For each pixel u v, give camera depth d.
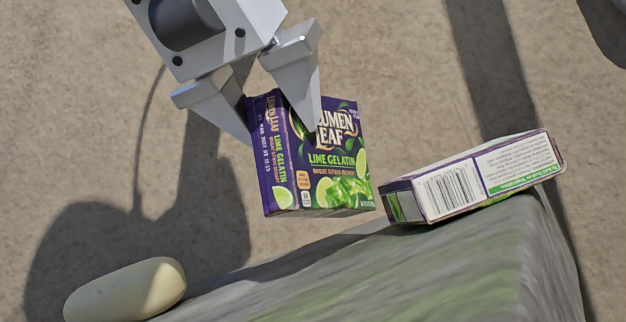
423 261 0.391
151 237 0.717
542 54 0.624
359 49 0.667
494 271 0.314
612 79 0.609
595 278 0.609
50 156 0.749
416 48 0.653
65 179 0.744
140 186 0.722
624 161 0.605
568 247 0.563
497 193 0.480
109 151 0.732
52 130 0.750
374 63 0.663
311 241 0.674
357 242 0.551
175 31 0.473
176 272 0.589
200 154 0.706
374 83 0.662
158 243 0.715
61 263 0.743
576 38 0.617
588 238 0.611
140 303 0.571
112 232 0.729
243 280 0.590
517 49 0.630
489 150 0.483
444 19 0.647
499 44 0.634
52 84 0.751
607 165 0.608
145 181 0.720
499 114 0.632
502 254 0.338
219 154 0.700
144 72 0.724
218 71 0.518
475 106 0.638
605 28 0.611
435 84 0.648
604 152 0.609
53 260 0.746
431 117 0.648
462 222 0.461
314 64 0.499
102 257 0.731
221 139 0.700
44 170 0.751
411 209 0.487
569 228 0.615
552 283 0.365
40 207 0.751
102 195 0.733
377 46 0.662
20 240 0.756
